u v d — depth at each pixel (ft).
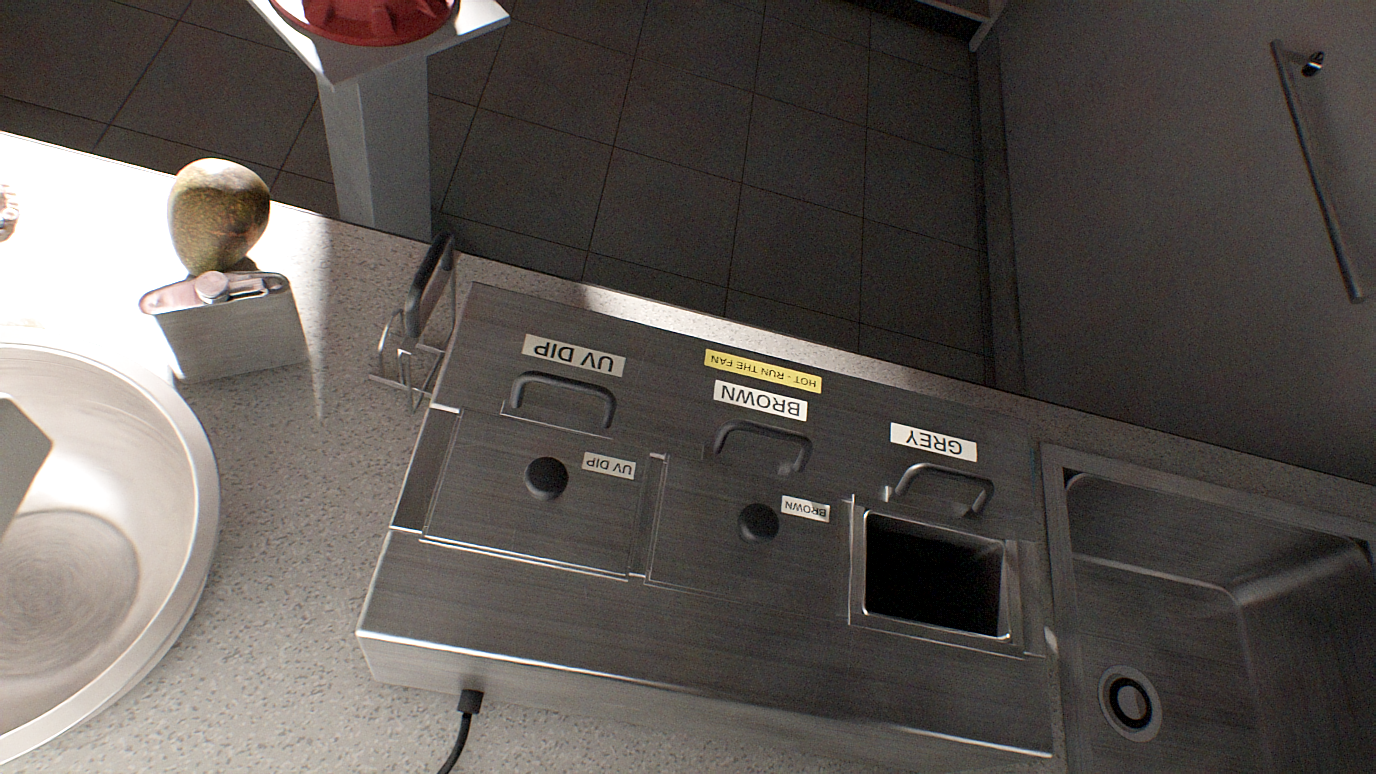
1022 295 6.766
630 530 1.776
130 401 1.903
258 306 2.045
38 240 2.297
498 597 1.655
